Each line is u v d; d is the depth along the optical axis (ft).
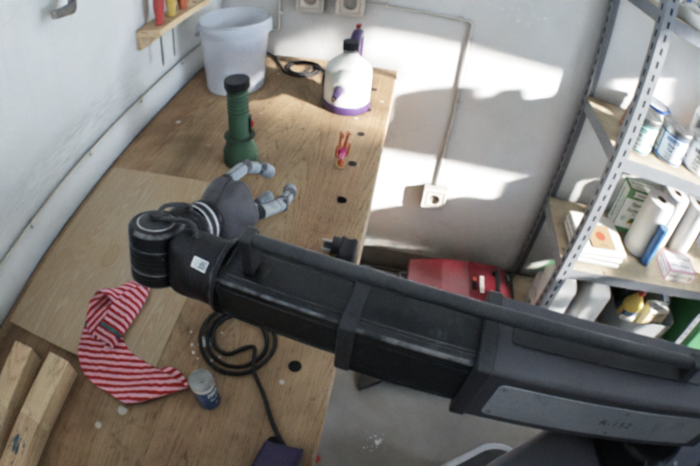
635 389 1.136
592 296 4.824
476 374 1.215
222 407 1.826
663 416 1.102
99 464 1.505
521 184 5.065
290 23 4.271
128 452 1.584
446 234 5.796
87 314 2.037
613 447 1.378
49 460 1.438
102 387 1.779
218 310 1.560
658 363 1.192
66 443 1.531
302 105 3.698
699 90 3.585
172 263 1.504
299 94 3.837
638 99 2.877
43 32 1.854
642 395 1.117
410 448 4.486
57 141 2.290
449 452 4.455
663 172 3.228
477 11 3.835
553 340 1.269
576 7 3.520
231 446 1.697
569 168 4.770
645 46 3.528
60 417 1.618
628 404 1.117
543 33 3.812
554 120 4.423
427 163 5.137
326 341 1.447
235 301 1.475
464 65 4.226
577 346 1.253
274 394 1.904
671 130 3.137
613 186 3.461
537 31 3.816
